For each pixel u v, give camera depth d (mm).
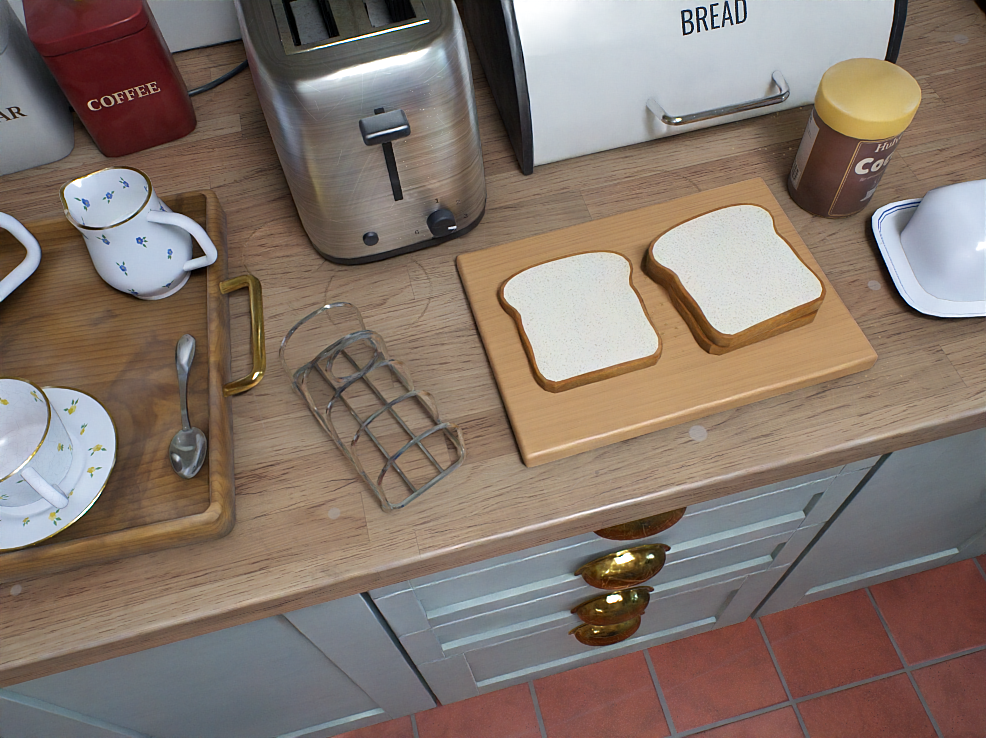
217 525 558
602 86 702
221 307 656
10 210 763
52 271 711
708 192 702
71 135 800
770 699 1344
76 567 567
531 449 583
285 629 776
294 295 691
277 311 683
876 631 1391
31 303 694
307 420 627
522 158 732
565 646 1148
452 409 625
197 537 565
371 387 626
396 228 671
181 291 692
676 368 612
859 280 667
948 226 620
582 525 588
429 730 1348
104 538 547
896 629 1390
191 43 865
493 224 721
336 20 577
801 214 707
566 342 614
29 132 758
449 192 658
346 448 599
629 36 686
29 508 584
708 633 1405
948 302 644
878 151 635
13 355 666
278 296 692
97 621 554
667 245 641
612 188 735
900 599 1416
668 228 650
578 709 1353
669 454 595
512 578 820
